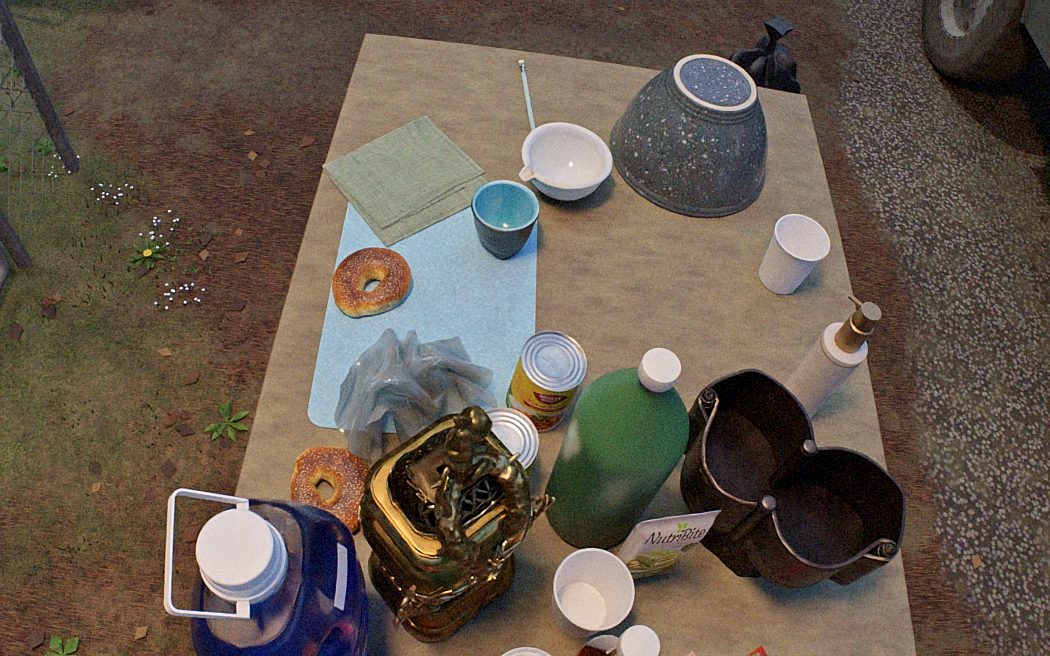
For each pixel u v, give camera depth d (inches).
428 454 22.82
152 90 102.98
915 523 79.74
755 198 45.32
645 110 42.99
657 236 43.04
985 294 99.35
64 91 101.38
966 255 102.95
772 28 94.85
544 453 35.19
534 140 42.70
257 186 95.22
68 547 68.56
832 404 38.29
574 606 31.20
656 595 32.12
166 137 98.31
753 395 32.67
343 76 108.04
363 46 49.38
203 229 89.88
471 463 21.00
